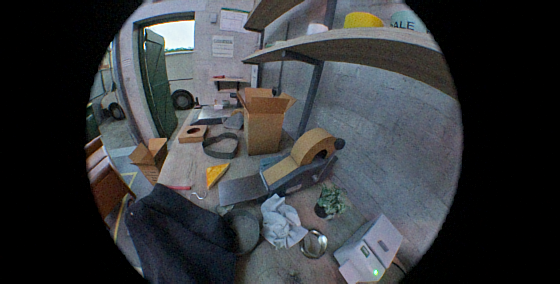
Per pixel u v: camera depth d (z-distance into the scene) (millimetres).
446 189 107
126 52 584
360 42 135
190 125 720
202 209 294
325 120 570
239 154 573
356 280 127
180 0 588
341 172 509
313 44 228
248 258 222
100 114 1519
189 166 448
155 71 1245
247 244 255
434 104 147
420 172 201
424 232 136
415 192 208
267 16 611
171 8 602
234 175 457
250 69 1533
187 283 90
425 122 183
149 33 783
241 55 1366
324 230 307
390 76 257
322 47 233
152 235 135
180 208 285
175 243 164
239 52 1332
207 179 390
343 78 430
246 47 1326
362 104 378
